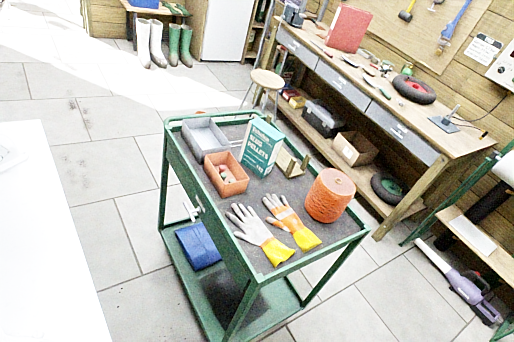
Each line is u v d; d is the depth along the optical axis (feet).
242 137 4.692
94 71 9.679
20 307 2.493
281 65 10.915
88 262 5.431
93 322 2.565
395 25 8.329
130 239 5.971
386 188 8.236
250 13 11.671
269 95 10.497
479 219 7.346
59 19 11.435
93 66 9.862
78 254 2.928
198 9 11.304
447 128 6.643
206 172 3.873
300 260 3.259
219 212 3.408
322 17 10.286
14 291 2.561
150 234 6.172
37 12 11.335
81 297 2.673
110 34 11.444
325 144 9.255
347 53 8.570
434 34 7.595
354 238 3.779
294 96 10.497
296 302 5.496
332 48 8.501
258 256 3.250
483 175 6.968
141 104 9.156
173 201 6.926
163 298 5.360
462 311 7.056
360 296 6.552
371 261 7.345
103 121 8.149
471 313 7.090
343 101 10.341
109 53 10.722
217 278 5.390
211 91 10.868
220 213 3.516
